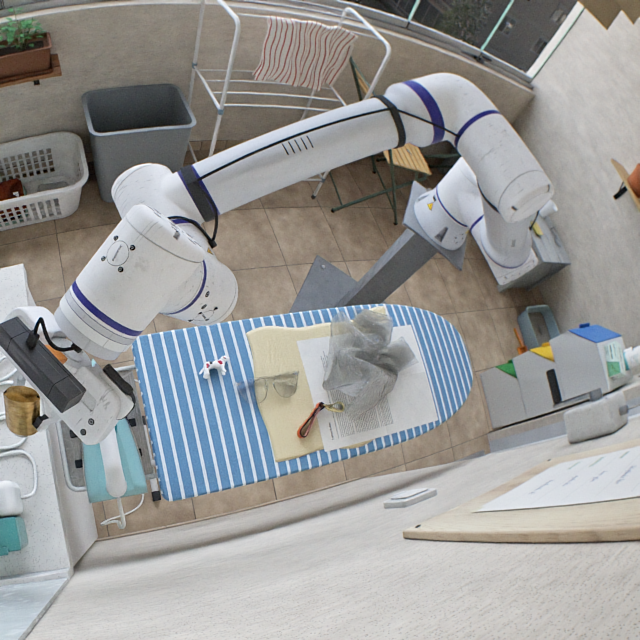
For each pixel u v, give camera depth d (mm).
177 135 1551
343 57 1112
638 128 553
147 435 1742
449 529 351
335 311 927
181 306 540
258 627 307
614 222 1034
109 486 761
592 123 877
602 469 246
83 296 494
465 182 799
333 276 1890
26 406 570
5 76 1256
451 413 879
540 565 183
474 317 1878
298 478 1723
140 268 463
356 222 1975
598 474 241
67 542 842
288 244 1937
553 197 1464
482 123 377
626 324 1148
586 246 1327
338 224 1969
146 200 585
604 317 1323
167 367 901
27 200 1697
